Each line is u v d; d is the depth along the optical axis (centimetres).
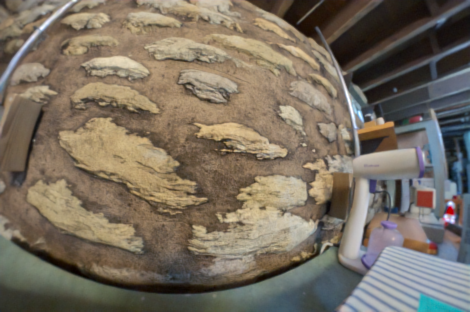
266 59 29.8
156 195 16.7
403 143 75.7
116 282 9.5
